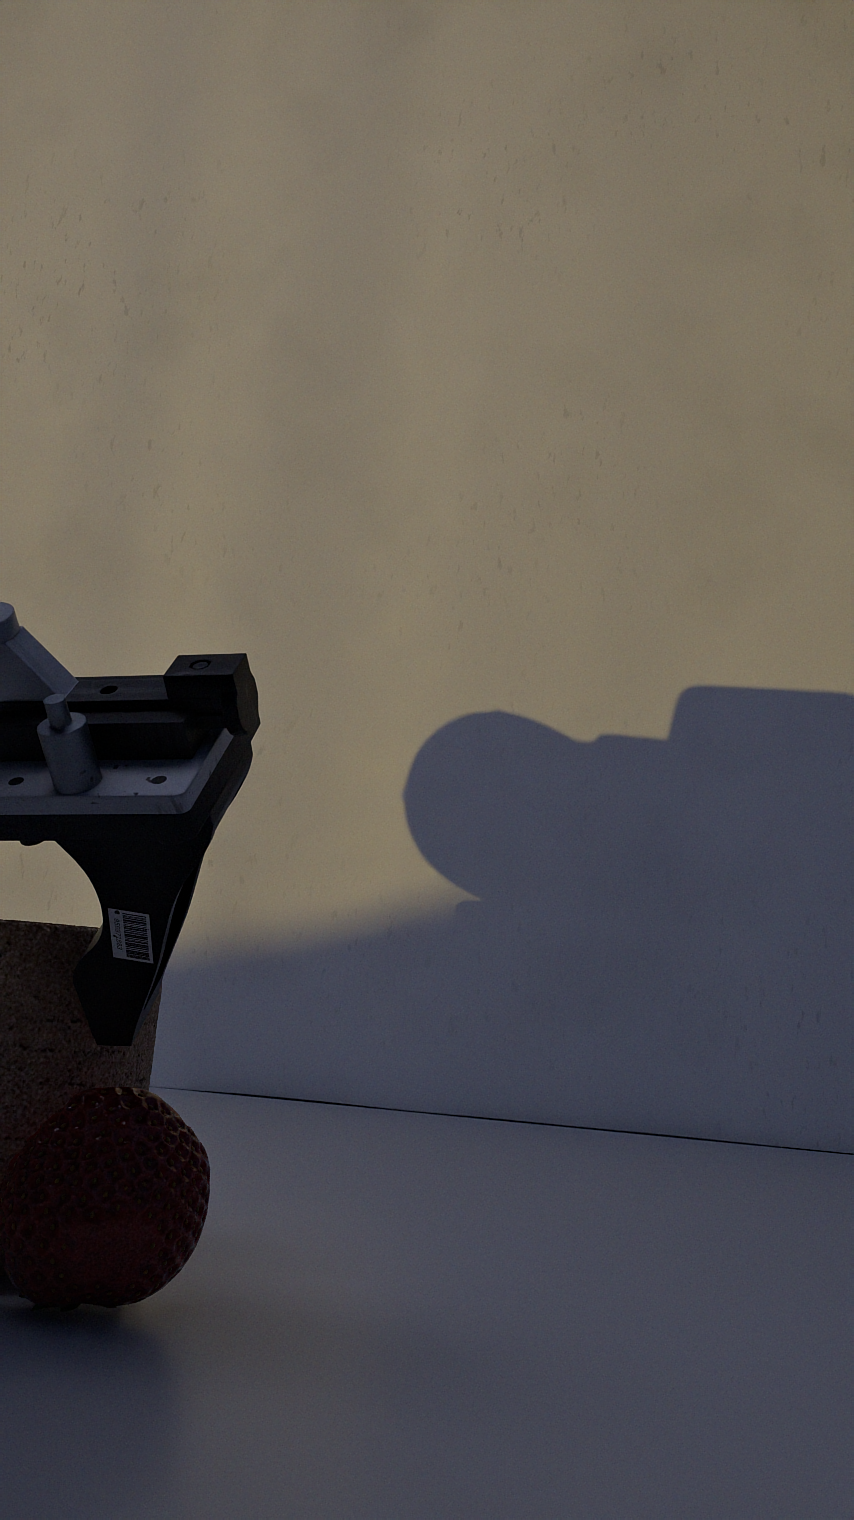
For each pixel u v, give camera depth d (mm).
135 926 278
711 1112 731
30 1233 271
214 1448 215
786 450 783
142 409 836
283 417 820
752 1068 731
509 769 772
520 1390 259
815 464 780
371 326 828
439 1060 750
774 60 822
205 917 776
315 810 786
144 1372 251
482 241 825
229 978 772
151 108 864
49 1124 286
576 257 814
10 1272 277
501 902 761
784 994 735
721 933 746
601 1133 714
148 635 813
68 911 791
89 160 864
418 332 824
